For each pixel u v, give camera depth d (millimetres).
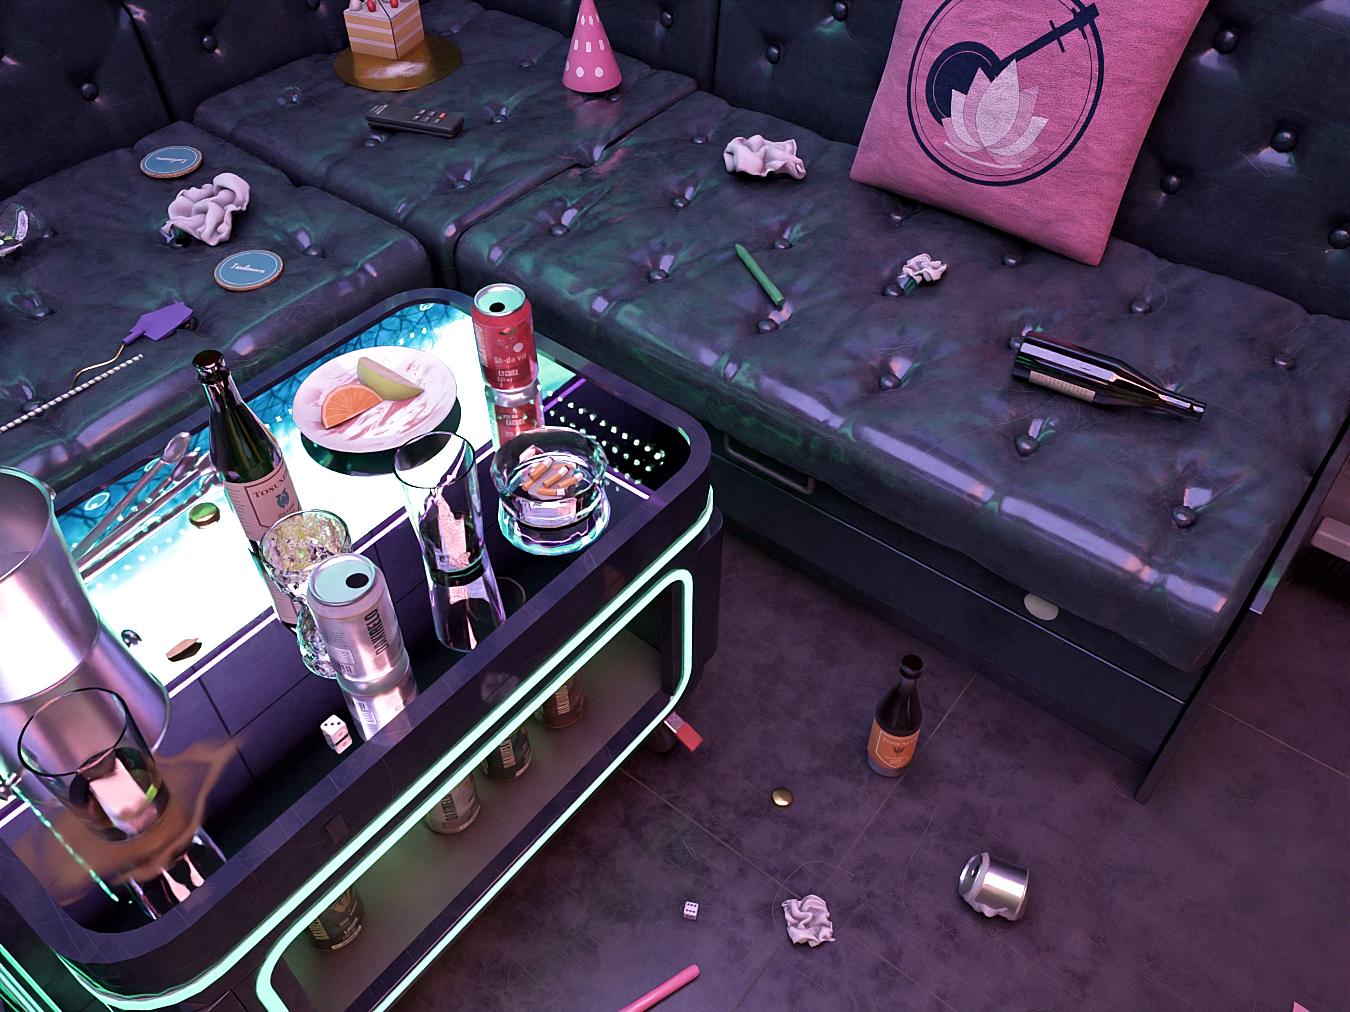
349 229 1668
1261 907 1371
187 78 1939
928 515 1338
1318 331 1489
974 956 1329
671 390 1518
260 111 1950
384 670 972
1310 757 1516
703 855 1419
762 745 1531
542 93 1966
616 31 2089
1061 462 1310
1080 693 1426
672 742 1475
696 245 1634
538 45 2117
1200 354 1448
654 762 1513
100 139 1864
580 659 1131
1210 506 1279
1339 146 1447
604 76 1962
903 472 1329
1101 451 1319
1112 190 1524
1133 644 1318
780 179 1792
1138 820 1451
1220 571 1189
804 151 1837
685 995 1299
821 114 1903
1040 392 1403
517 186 1750
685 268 1601
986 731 1545
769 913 1366
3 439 1342
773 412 1414
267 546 1002
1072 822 1450
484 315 1177
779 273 1582
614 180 1762
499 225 1667
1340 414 1369
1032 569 1279
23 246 1636
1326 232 1523
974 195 1607
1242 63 1474
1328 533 1646
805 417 1393
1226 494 1282
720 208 1701
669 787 1487
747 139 1847
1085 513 1247
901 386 1426
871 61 1799
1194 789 1482
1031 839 1433
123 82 1858
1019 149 1538
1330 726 1550
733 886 1391
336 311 1565
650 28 2047
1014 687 1580
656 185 1755
